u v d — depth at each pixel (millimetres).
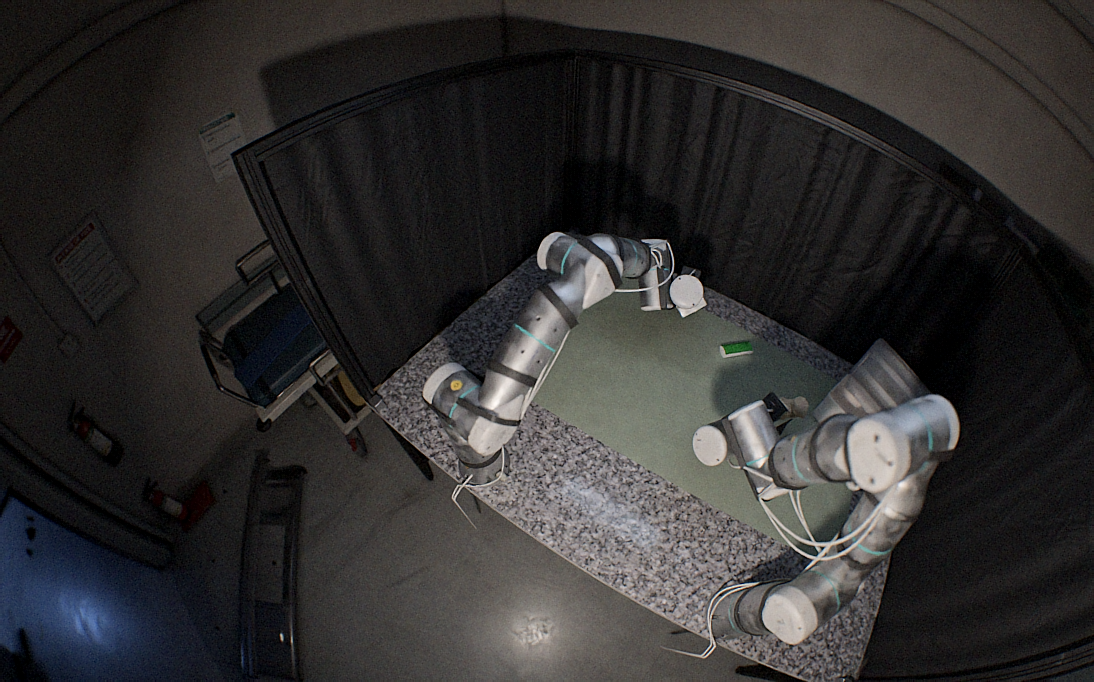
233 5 721
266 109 1183
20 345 456
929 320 965
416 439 1138
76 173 524
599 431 1161
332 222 832
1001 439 506
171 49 626
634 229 1664
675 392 1251
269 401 1275
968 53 508
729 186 1246
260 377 1278
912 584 613
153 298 1104
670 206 1473
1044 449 313
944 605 438
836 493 971
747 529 934
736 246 1387
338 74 1371
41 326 561
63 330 683
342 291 963
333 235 856
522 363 727
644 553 914
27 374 509
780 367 1316
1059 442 262
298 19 1012
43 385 606
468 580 1508
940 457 300
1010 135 561
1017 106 440
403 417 1187
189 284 1260
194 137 960
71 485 709
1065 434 247
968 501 554
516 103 1154
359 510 1695
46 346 603
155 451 1308
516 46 2033
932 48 646
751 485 699
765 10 1092
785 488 589
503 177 1319
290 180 671
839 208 1007
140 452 1214
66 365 726
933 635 405
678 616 794
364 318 1092
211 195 1175
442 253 1240
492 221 1387
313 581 1423
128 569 1146
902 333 1080
